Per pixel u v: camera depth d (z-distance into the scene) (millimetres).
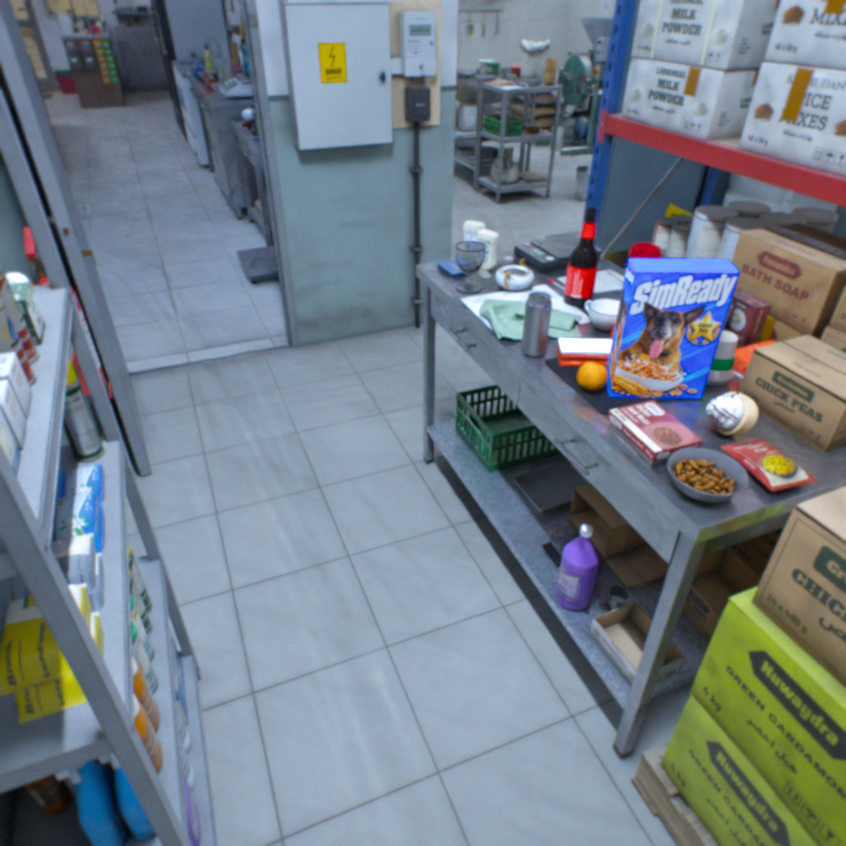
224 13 7110
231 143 4962
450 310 2076
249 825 1535
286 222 3119
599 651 1694
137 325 3706
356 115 2867
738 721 1222
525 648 1933
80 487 1170
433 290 2093
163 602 1452
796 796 1129
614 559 1933
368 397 3080
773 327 1739
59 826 1074
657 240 2329
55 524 1045
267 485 2547
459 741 1700
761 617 1135
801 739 1086
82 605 861
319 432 2843
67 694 829
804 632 1068
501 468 2309
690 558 1231
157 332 3634
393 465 2652
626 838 1514
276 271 4192
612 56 2044
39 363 929
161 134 8055
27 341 914
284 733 1717
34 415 820
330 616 2028
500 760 1659
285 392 3116
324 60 2702
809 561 1025
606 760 1661
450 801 1578
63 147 7414
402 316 3652
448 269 2116
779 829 1188
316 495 2499
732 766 1270
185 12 6873
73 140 7722
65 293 1135
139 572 1375
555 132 5514
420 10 2836
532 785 1609
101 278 4272
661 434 1304
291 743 1695
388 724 1737
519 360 1651
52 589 666
